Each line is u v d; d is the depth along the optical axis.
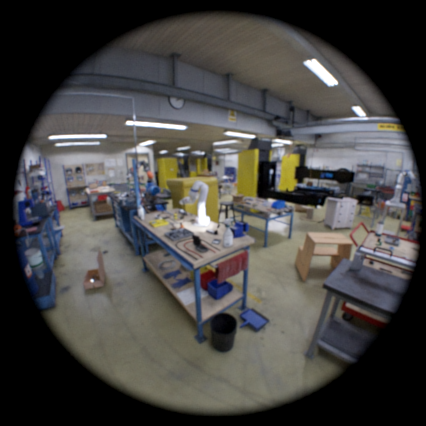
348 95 4.704
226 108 4.712
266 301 2.071
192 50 3.309
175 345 1.525
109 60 2.845
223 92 4.665
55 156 6.036
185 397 1.082
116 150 7.464
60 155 6.146
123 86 2.982
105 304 1.975
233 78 4.701
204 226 2.043
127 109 3.318
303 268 2.478
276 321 1.779
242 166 5.490
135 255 3.150
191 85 4.045
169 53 3.368
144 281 2.441
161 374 1.254
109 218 5.316
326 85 4.727
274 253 3.200
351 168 7.959
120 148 7.551
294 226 4.541
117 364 1.291
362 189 7.756
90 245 3.499
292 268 2.726
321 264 2.799
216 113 4.677
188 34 2.752
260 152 5.101
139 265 2.836
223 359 1.399
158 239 1.792
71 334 1.499
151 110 3.620
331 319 1.547
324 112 7.577
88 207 6.749
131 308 1.945
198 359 1.399
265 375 1.247
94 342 1.468
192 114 4.245
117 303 2.007
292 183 7.711
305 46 2.677
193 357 1.416
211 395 1.106
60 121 3.186
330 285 1.143
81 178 6.685
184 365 1.342
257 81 4.859
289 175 7.761
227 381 1.215
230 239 1.542
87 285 2.202
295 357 1.377
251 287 2.325
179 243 1.637
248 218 5.226
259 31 2.640
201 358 1.408
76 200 6.862
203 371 1.296
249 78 4.680
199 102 4.185
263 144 5.044
